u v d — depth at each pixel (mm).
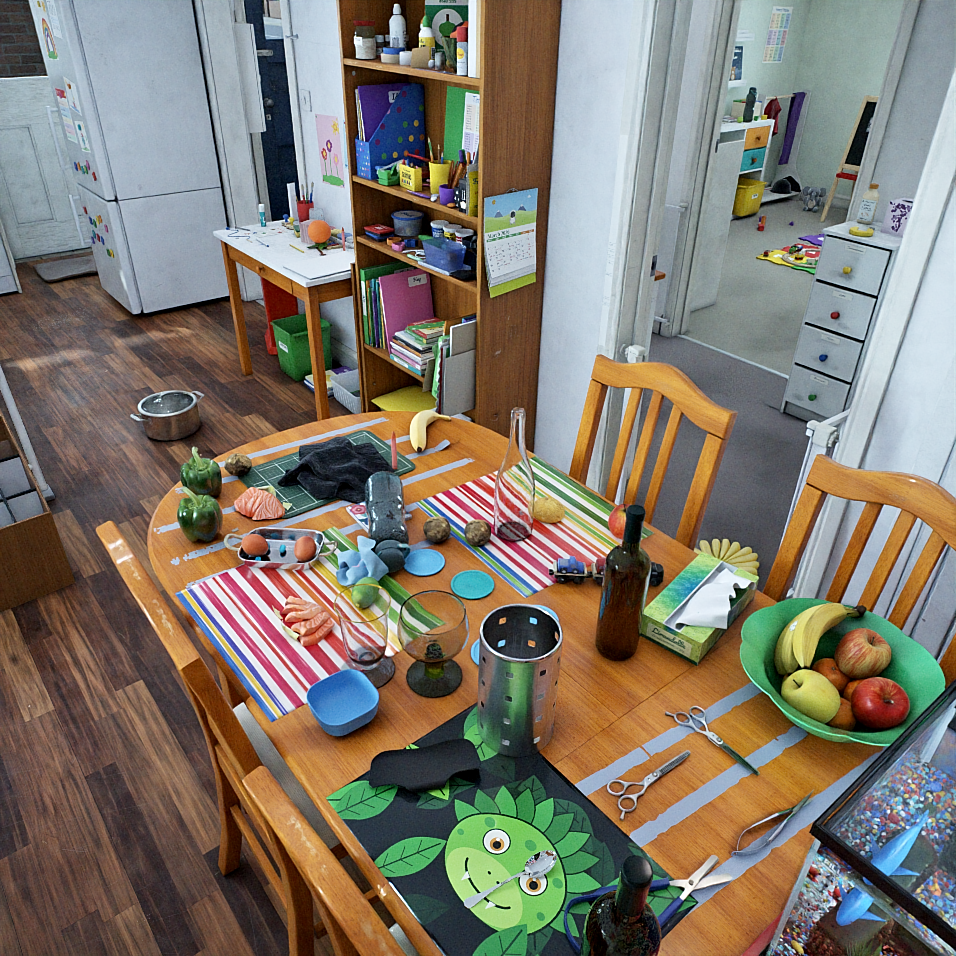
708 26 3704
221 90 4280
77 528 2881
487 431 2017
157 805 1928
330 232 3412
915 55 3092
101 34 3886
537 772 1150
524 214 2515
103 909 1712
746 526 2960
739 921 973
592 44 2229
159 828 1876
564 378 2800
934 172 1638
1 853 1817
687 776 1150
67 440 3421
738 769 1161
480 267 2501
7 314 4661
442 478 1824
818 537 2165
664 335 4535
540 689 1105
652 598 1481
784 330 4647
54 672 2288
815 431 2092
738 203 6724
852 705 1170
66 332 4444
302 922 1438
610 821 1085
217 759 1596
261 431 3516
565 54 2316
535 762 1165
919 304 1766
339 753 1174
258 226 3719
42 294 4959
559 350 2771
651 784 1137
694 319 4775
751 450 3444
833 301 3349
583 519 1693
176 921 1693
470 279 2633
